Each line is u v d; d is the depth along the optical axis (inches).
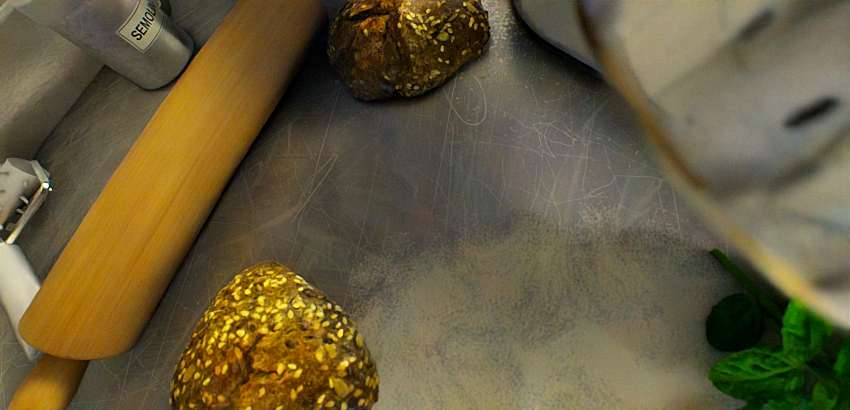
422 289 6.78
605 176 6.76
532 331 6.08
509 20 8.69
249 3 7.69
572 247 6.43
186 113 6.98
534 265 6.47
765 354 4.45
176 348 7.50
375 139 8.27
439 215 7.26
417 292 6.78
